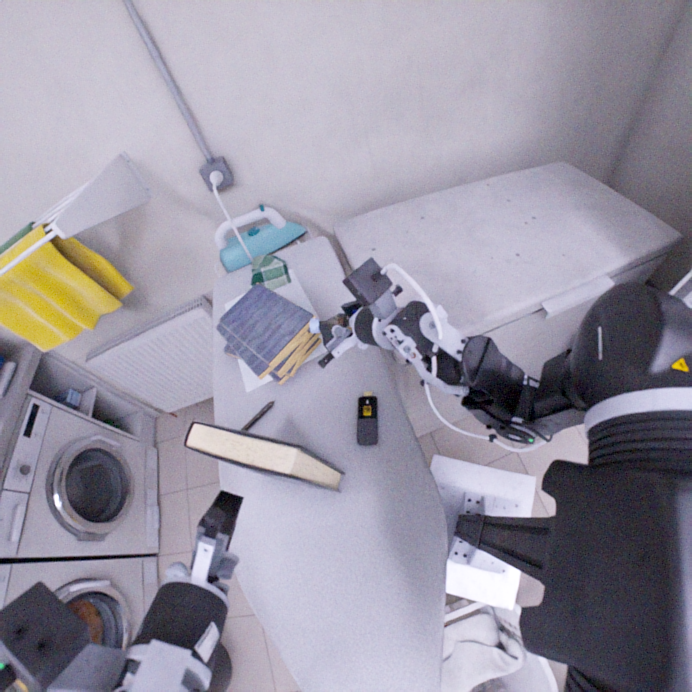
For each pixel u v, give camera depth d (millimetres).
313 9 490
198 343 1167
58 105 473
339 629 319
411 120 771
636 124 880
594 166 1038
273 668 833
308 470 316
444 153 884
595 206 698
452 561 616
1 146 477
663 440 111
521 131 855
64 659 88
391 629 307
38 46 377
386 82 665
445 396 894
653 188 933
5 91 406
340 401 530
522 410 344
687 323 124
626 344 149
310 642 315
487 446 1173
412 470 433
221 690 733
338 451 479
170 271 965
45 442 868
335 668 289
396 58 616
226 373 628
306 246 815
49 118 483
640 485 96
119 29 413
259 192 847
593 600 98
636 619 72
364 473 448
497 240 704
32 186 576
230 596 1029
